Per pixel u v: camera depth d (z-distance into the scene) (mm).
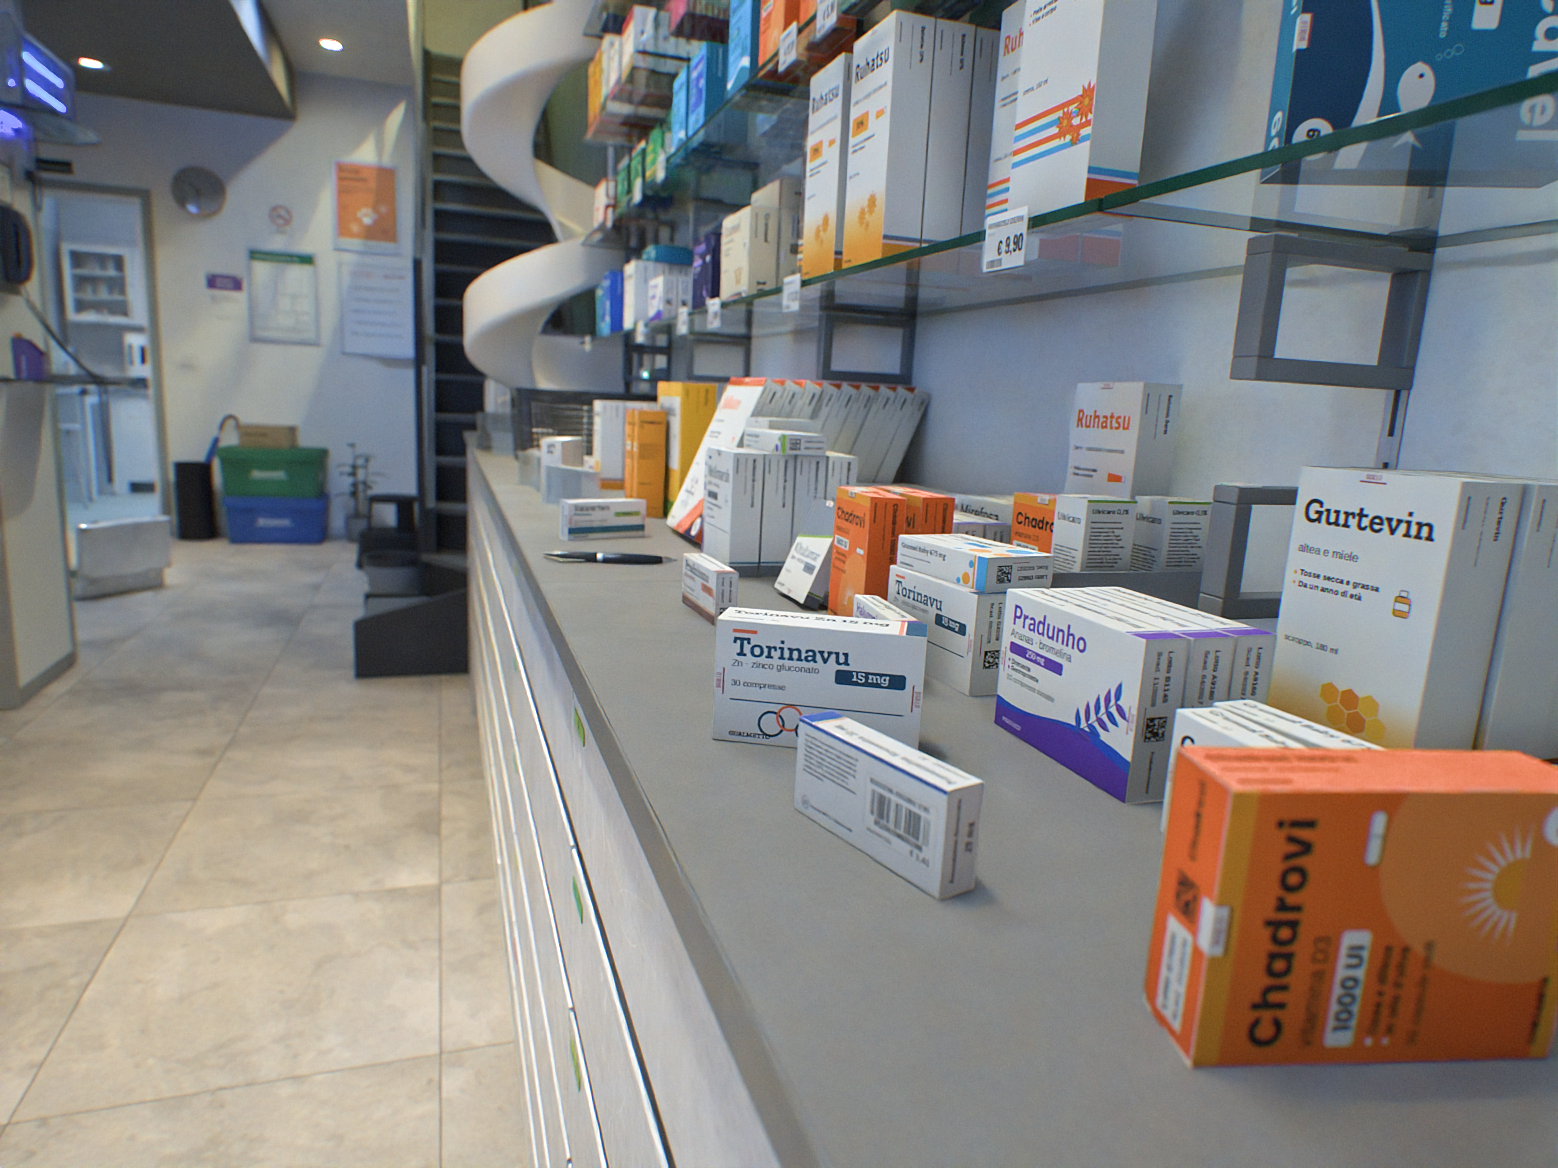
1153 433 732
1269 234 549
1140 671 436
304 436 6660
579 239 2419
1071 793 457
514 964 1418
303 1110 1490
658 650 672
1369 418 630
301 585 5185
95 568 4592
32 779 2611
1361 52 431
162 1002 1725
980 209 846
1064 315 936
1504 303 549
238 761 2806
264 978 1809
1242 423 730
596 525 1154
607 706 547
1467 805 260
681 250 1813
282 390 6562
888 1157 230
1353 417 641
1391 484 453
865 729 403
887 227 819
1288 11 450
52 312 8363
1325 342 661
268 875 2180
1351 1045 271
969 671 601
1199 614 497
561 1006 835
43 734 2929
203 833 2360
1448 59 427
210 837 2342
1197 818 269
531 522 1269
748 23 1126
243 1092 1520
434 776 2776
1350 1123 249
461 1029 1696
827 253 934
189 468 6255
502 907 1704
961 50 810
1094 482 776
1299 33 433
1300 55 435
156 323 6242
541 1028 1019
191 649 3896
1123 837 412
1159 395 727
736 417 1170
